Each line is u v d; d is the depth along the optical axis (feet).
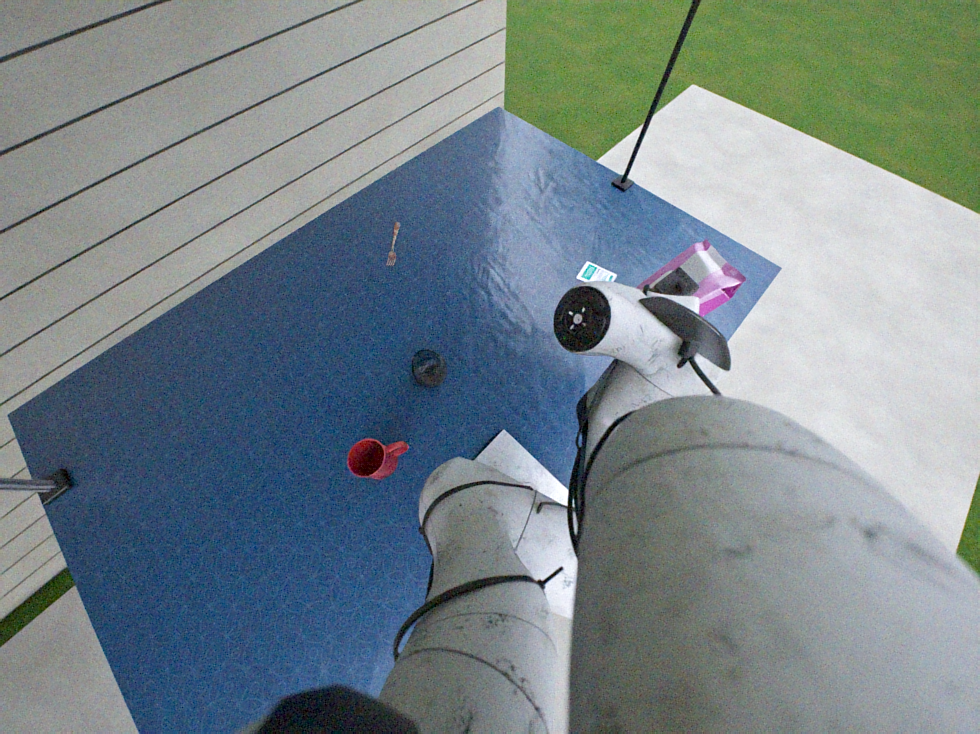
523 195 3.583
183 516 2.274
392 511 2.291
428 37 3.666
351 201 3.550
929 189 7.927
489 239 3.321
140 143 2.563
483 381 2.690
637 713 0.187
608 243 3.299
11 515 3.619
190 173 2.915
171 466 2.413
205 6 2.353
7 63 1.917
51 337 2.914
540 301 3.011
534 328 2.894
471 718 0.493
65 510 2.285
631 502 0.325
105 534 2.224
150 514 2.278
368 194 3.594
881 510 0.246
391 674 0.615
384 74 3.584
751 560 0.216
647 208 3.503
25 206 2.328
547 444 2.481
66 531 2.230
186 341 2.845
